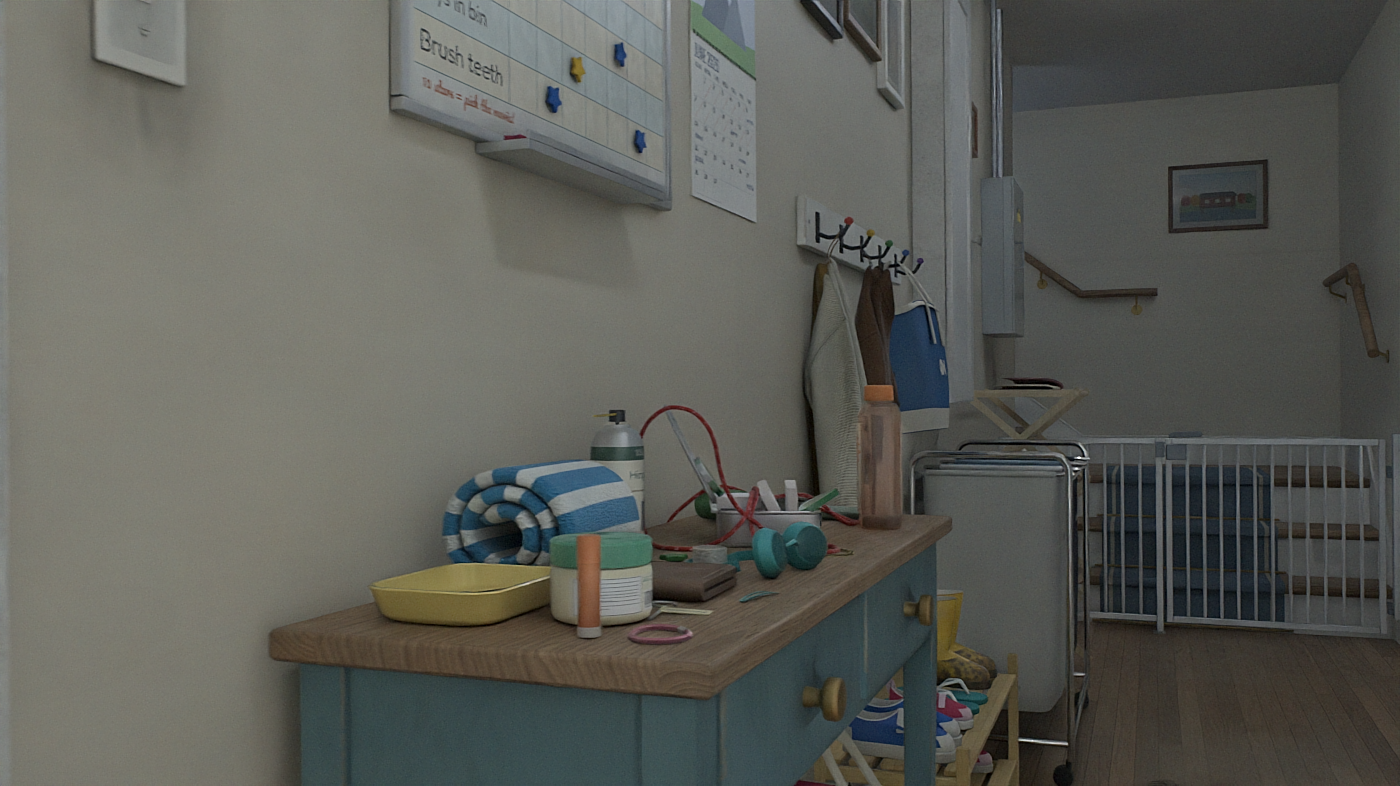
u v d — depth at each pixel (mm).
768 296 1937
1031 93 5879
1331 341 5739
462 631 799
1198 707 3488
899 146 2959
